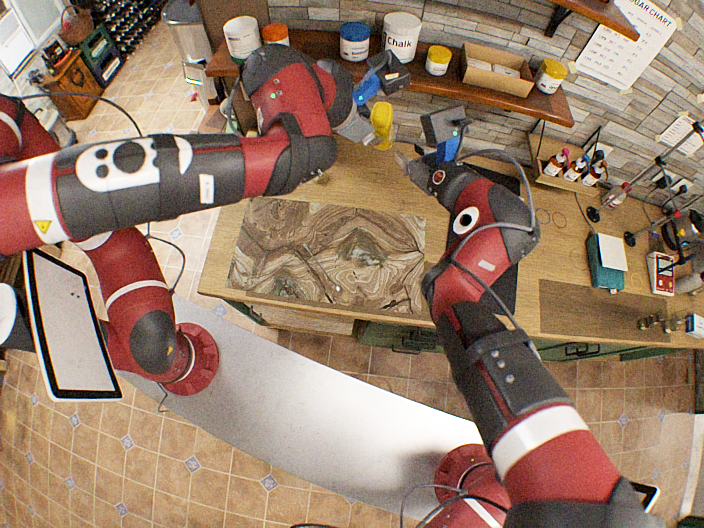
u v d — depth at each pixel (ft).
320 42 2.307
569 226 3.364
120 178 0.780
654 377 5.599
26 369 5.141
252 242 3.144
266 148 1.029
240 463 4.973
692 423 5.155
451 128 1.493
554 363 5.717
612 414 5.350
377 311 2.967
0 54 3.983
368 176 3.448
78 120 7.549
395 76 1.475
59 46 5.654
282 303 2.960
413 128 3.453
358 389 2.721
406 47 2.081
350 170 3.466
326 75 1.355
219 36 2.458
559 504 0.517
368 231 3.224
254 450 2.507
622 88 2.207
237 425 2.571
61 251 6.081
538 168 2.862
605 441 5.162
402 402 2.694
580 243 3.298
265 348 2.807
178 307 2.891
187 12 3.178
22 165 0.640
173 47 8.628
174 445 4.988
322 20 2.303
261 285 3.004
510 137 3.274
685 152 2.550
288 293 2.989
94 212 0.772
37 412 4.859
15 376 5.047
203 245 6.283
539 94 2.228
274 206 3.284
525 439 0.707
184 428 5.108
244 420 2.589
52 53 5.571
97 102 7.790
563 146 3.075
